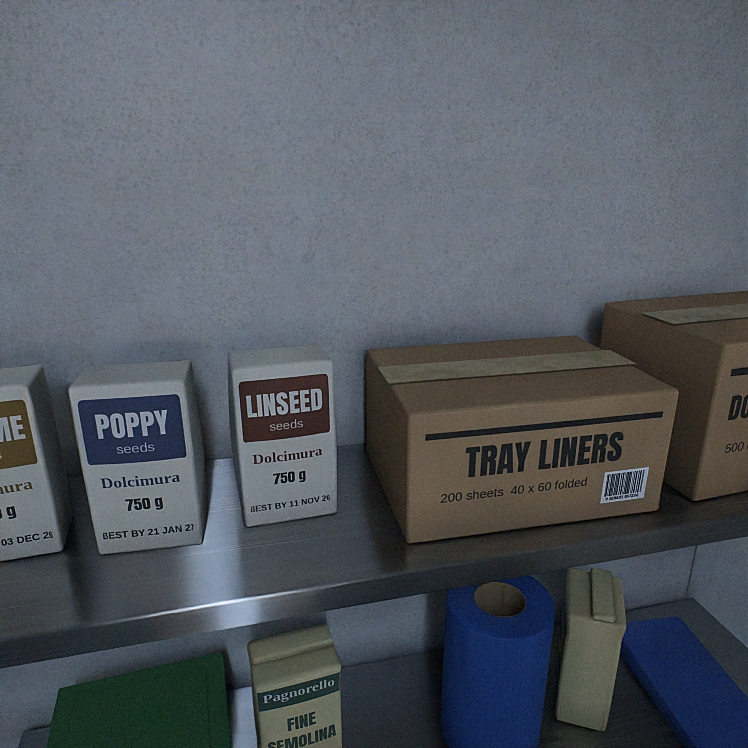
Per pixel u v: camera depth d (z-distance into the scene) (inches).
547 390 21.80
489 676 26.11
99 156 22.81
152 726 24.96
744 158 29.56
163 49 22.17
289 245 25.62
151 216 23.94
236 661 32.18
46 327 24.36
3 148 21.98
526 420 20.88
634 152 28.05
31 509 20.52
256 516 22.58
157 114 22.82
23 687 29.57
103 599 19.01
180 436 20.19
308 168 24.78
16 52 21.13
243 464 21.71
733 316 25.16
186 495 20.96
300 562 20.71
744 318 25.12
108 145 22.76
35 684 29.68
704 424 23.19
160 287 24.92
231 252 25.14
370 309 27.46
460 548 21.42
